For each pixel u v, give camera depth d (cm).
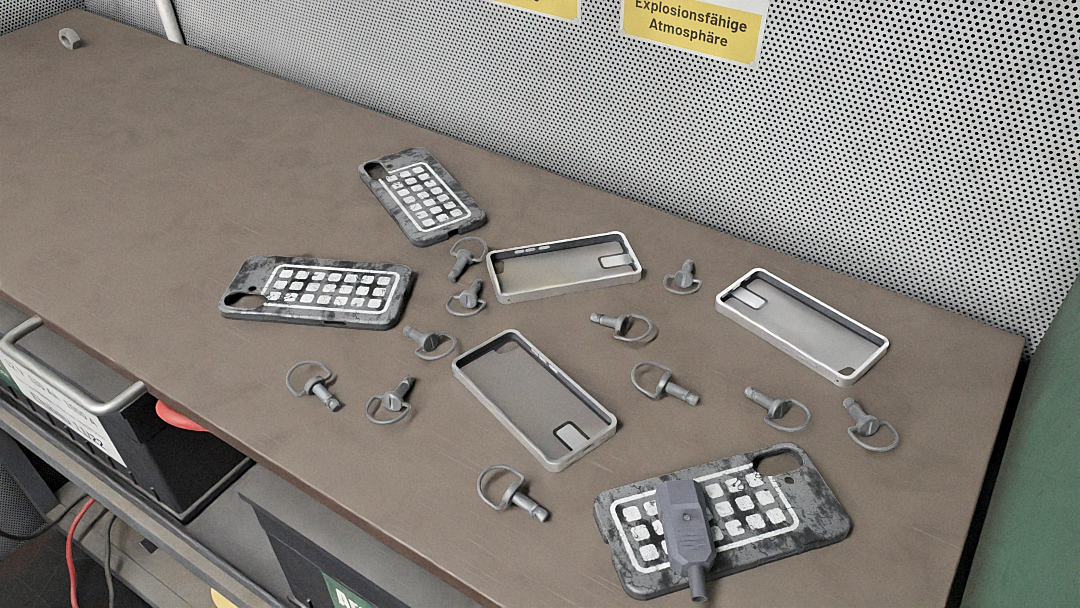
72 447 105.4
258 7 97.8
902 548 50.9
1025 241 62.4
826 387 61.0
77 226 77.6
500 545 51.5
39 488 138.6
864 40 60.5
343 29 91.7
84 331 66.7
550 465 55.1
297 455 57.0
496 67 82.2
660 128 75.3
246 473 102.0
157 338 66.0
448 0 80.7
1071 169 57.7
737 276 70.7
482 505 53.7
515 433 57.5
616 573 49.9
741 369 62.5
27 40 109.2
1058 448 42.6
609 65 74.4
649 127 75.9
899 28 58.6
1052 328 62.9
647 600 48.5
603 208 78.5
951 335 64.9
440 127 92.1
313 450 57.3
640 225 76.4
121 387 84.6
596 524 52.5
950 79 58.7
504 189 81.2
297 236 75.9
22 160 86.6
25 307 69.5
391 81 92.2
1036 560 37.2
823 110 65.4
